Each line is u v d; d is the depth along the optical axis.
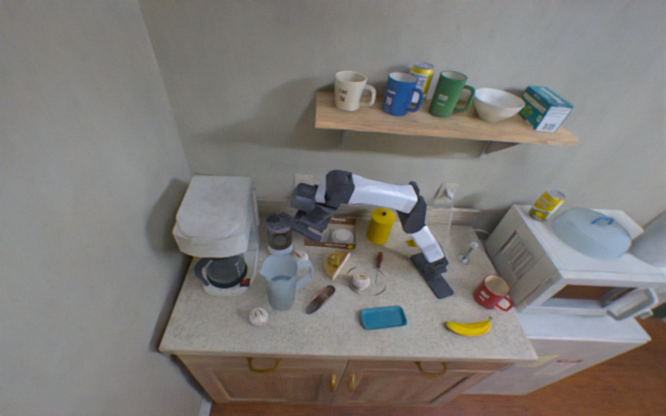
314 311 0.955
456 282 1.085
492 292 0.956
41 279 0.510
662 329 2.024
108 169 0.665
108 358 0.699
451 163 1.108
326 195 0.757
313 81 0.889
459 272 1.119
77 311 0.595
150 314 0.883
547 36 0.804
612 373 1.781
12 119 0.449
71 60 0.550
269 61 0.847
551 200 0.992
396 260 1.137
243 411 1.491
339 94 0.790
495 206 1.271
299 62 0.849
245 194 0.868
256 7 0.753
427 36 0.802
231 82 0.889
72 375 0.592
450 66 0.858
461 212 1.247
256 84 0.894
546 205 1.009
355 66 0.858
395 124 0.784
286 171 1.133
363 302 0.997
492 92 0.871
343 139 0.963
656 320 2.071
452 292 1.040
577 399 1.661
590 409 1.630
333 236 1.180
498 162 1.105
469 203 1.258
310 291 1.012
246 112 0.959
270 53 0.831
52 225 0.526
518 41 0.812
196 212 0.800
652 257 0.937
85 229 0.604
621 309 1.041
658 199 1.245
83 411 0.628
